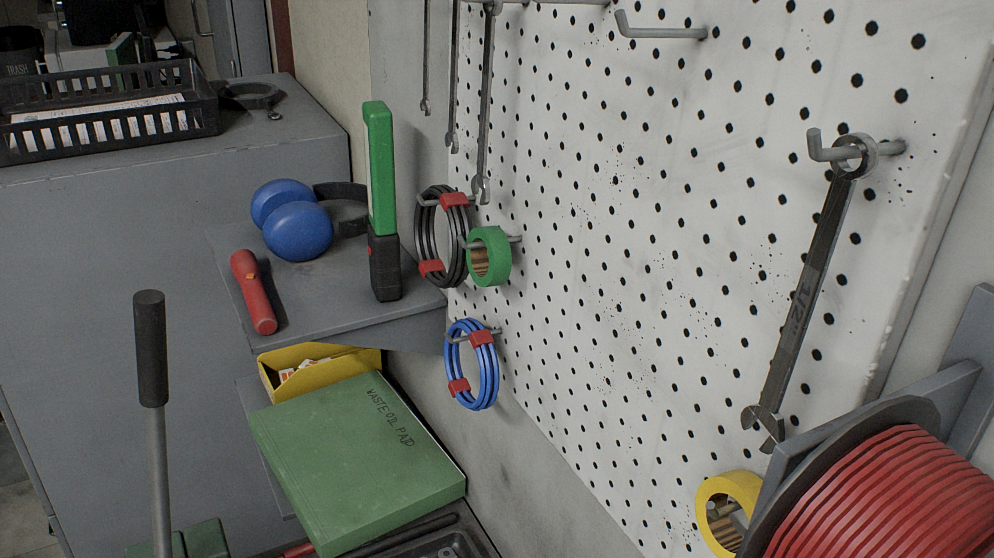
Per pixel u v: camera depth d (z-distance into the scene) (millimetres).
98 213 1086
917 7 320
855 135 322
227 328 1285
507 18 641
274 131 1211
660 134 496
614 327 601
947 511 238
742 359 473
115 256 1130
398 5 909
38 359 1150
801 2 373
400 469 1073
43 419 1202
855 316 387
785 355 385
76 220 1076
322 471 1064
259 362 1270
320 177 1229
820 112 378
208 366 1304
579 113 576
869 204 365
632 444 616
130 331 1201
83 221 1081
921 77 326
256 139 1179
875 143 321
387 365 1336
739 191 443
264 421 1148
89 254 1109
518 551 964
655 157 506
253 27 1583
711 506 428
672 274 518
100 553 1390
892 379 397
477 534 1047
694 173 474
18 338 1118
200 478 1416
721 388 498
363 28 1045
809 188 396
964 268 347
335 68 1214
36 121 1046
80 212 1073
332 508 1007
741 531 512
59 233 1073
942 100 319
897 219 353
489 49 605
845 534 247
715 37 431
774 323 441
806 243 406
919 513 240
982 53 300
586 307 633
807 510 259
